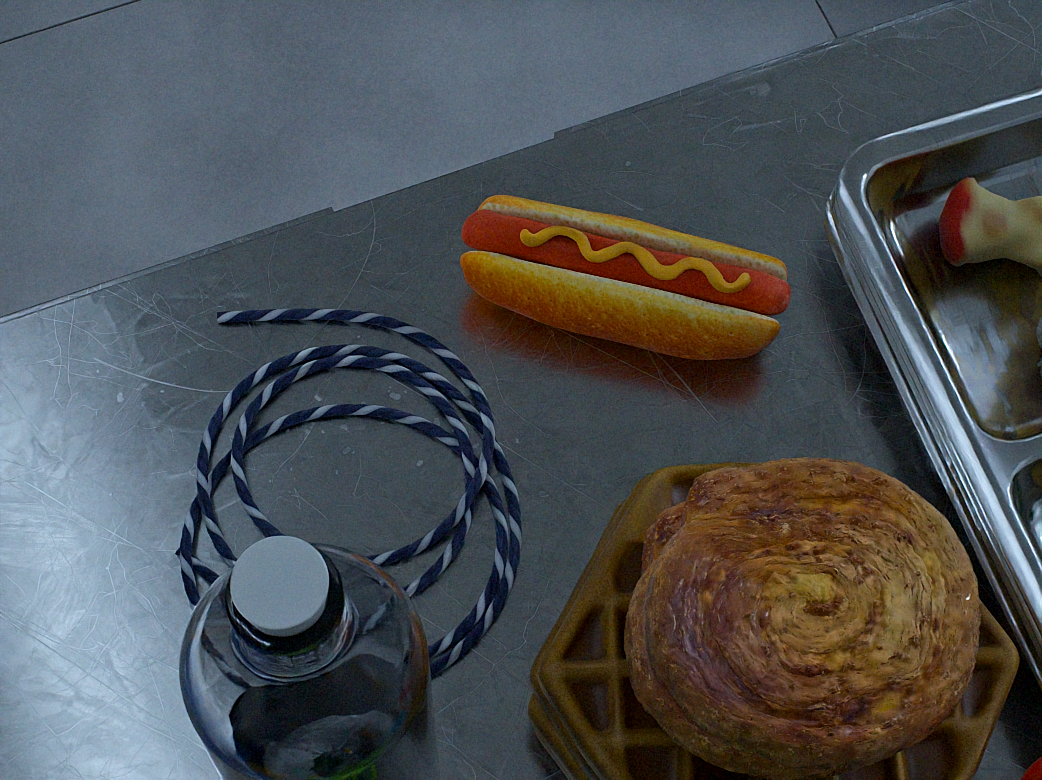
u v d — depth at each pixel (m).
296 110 2.010
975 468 0.855
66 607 0.876
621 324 0.901
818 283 0.947
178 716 0.857
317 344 0.930
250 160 1.986
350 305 0.939
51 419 0.912
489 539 0.892
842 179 0.912
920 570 0.715
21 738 0.852
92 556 0.886
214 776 0.846
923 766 0.787
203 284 0.942
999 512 0.847
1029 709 0.864
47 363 0.924
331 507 0.897
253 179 1.977
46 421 0.912
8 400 0.916
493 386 0.923
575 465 0.907
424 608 0.878
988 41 1.005
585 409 0.919
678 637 0.705
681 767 0.779
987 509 0.847
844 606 0.708
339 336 0.932
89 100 2.011
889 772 0.784
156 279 0.943
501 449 0.905
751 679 0.696
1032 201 0.905
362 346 0.924
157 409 0.915
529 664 0.869
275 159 1.987
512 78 2.030
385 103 2.015
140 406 0.916
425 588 0.882
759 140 0.979
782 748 0.693
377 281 0.944
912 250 0.932
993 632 0.808
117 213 1.959
